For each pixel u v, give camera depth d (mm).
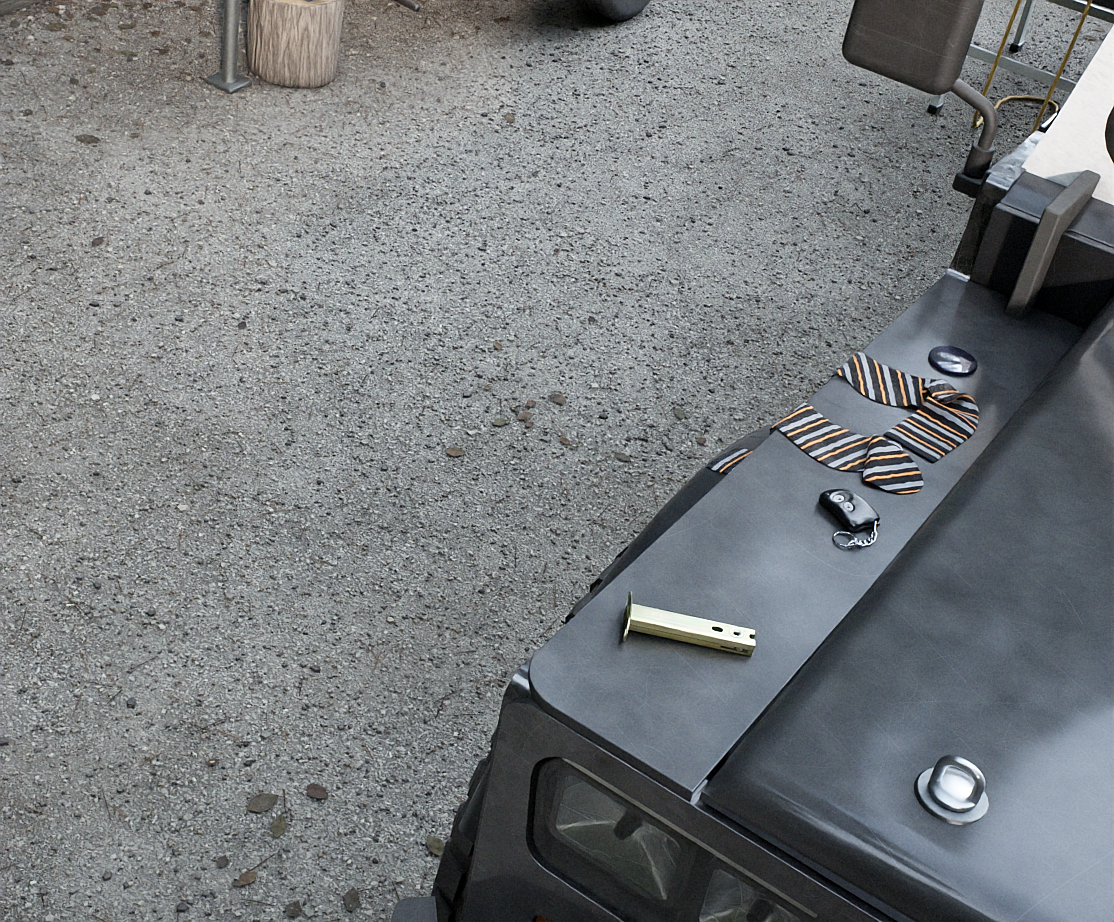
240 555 3258
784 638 1664
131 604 3114
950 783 1460
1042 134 2307
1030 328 2178
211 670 3014
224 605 3146
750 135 4930
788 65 5339
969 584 1666
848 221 4597
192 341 3790
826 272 4372
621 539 3436
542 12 5428
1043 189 2210
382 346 3867
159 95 4672
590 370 3895
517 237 4321
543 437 3664
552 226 4386
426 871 2729
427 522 3403
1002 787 1474
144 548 3241
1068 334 2177
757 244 4442
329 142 4588
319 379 3738
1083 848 1430
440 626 3169
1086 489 1787
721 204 4585
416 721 2978
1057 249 2167
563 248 4300
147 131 4507
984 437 1975
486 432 3662
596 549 3402
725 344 4050
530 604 3251
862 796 1456
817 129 5012
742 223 4517
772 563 1751
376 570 3272
